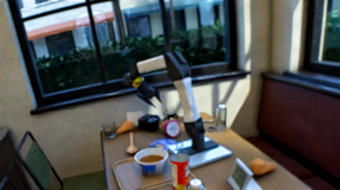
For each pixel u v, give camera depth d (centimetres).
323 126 101.8
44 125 167.5
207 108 158.9
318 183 104.6
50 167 155.2
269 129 146.5
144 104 159.2
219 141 113.9
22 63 151.7
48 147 175.2
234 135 115.7
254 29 132.9
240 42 142.1
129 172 107.0
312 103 107.0
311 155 111.1
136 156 105.0
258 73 145.8
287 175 78.6
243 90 151.8
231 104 156.8
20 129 169.1
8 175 152.6
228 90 152.4
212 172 92.8
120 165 114.3
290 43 119.0
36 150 143.8
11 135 171.3
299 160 128.7
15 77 152.2
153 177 99.2
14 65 148.6
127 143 135.4
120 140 141.2
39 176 131.0
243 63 145.2
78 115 163.8
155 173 100.2
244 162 93.1
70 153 177.1
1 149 149.9
